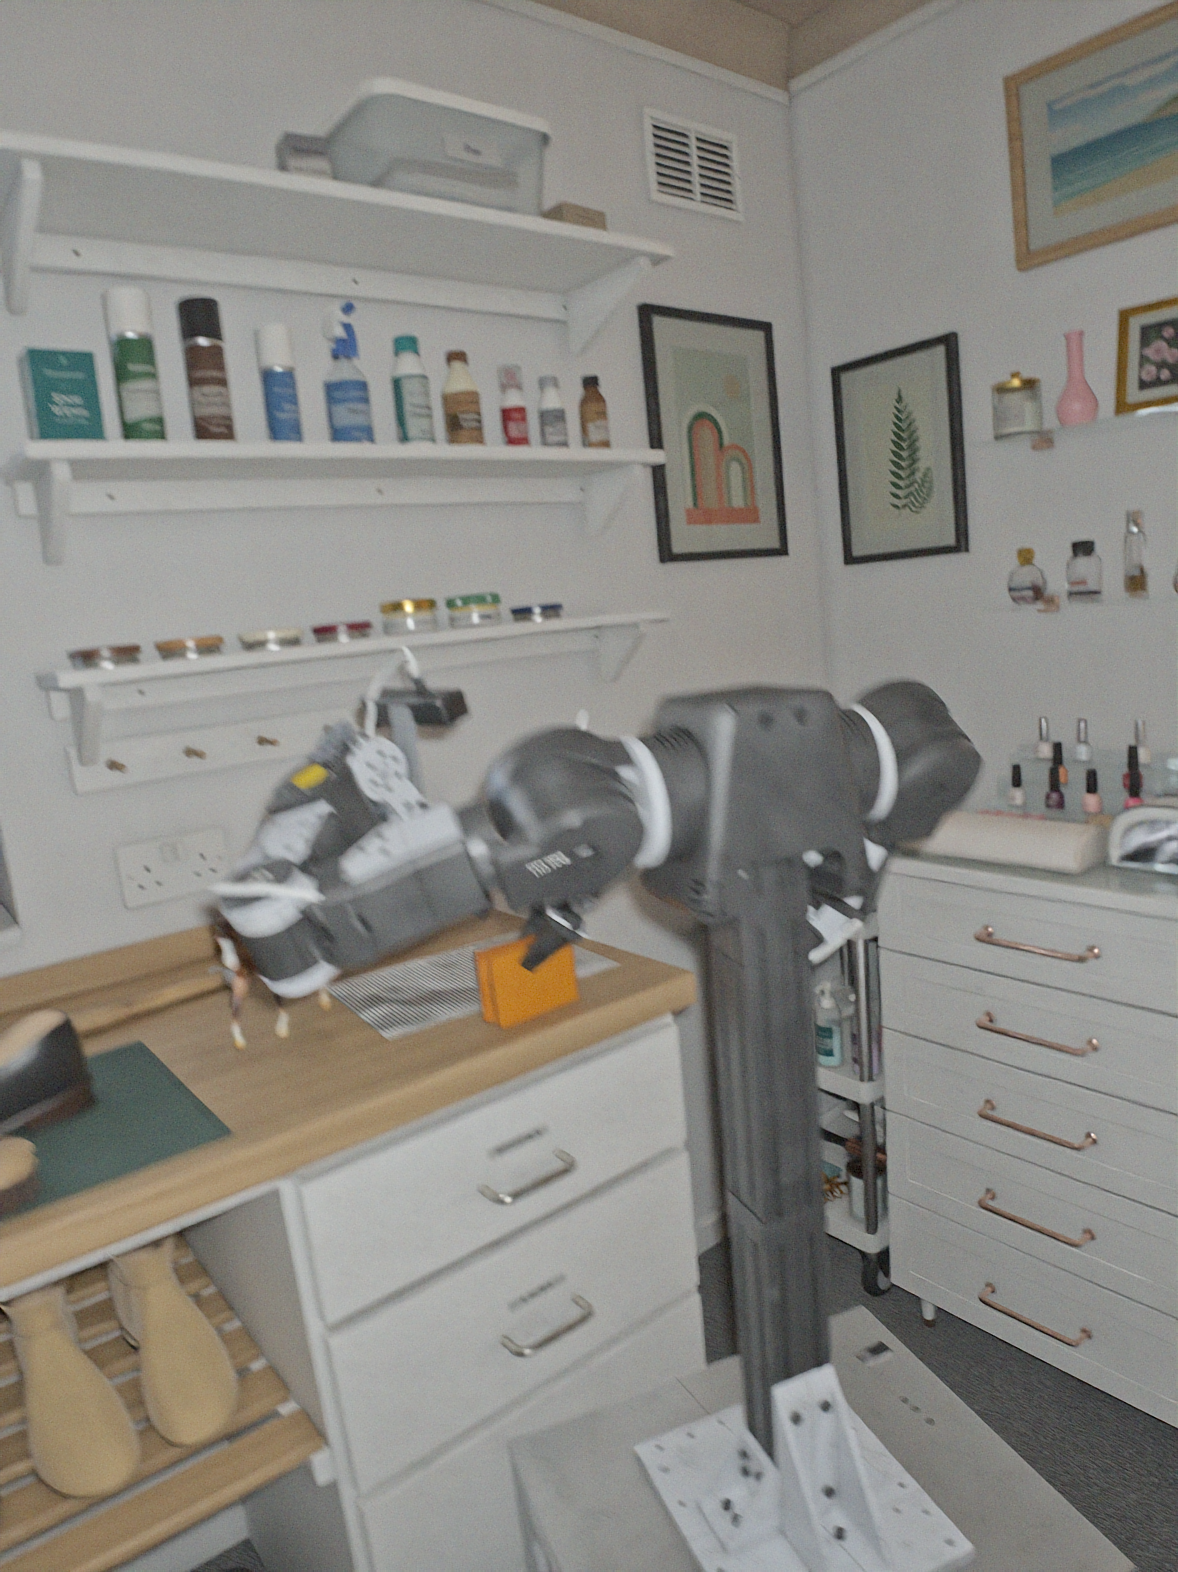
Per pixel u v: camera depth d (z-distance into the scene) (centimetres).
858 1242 179.0
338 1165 92.6
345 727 86.8
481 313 156.9
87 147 99.7
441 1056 98.5
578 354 165.3
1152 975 128.4
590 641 173.2
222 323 132.9
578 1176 109.5
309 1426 97.2
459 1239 100.3
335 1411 95.1
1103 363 160.3
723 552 191.6
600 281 157.1
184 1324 103.8
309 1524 110.3
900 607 199.9
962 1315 162.4
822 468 208.4
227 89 130.2
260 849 73.6
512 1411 106.9
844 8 177.6
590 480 167.9
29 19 114.7
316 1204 90.2
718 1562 84.8
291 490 138.6
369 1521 96.0
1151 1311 135.6
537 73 160.1
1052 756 171.1
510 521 163.9
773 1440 86.0
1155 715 164.6
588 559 174.4
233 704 138.2
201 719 135.6
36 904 124.3
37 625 122.0
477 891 70.8
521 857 68.3
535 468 153.8
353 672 146.6
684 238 182.4
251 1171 83.6
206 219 119.0
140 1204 78.0
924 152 176.9
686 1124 200.2
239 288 133.4
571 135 165.2
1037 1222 148.4
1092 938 134.1
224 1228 112.0
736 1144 84.3
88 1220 75.5
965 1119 155.4
